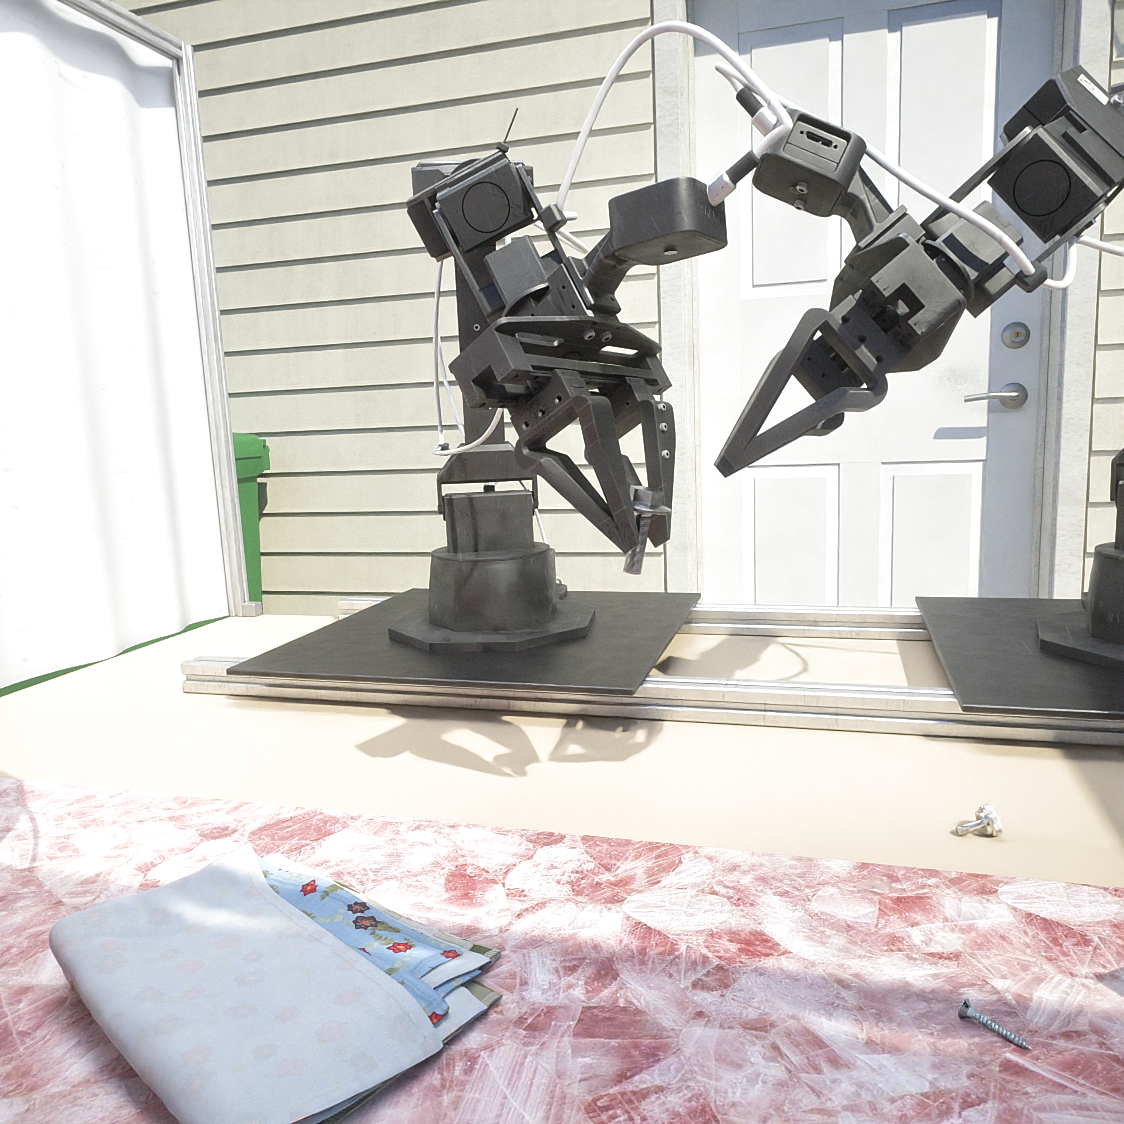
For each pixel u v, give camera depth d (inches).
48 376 37.13
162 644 42.01
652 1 80.86
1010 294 81.42
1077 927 16.48
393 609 40.78
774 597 91.82
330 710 31.18
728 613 39.04
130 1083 13.53
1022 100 78.64
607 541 90.10
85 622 38.89
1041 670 27.61
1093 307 75.17
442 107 87.46
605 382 18.68
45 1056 14.20
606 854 19.97
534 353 17.90
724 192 16.41
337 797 23.84
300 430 97.15
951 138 80.63
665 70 81.07
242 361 98.00
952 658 29.30
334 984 14.64
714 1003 14.80
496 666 30.63
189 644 41.78
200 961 15.40
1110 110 18.74
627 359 20.40
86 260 39.13
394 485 95.54
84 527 38.65
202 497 46.45
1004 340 81.97
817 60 82.48
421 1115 12.67
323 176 91.91
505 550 35.54
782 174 17.71
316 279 93.92
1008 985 14.94
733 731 27.49
